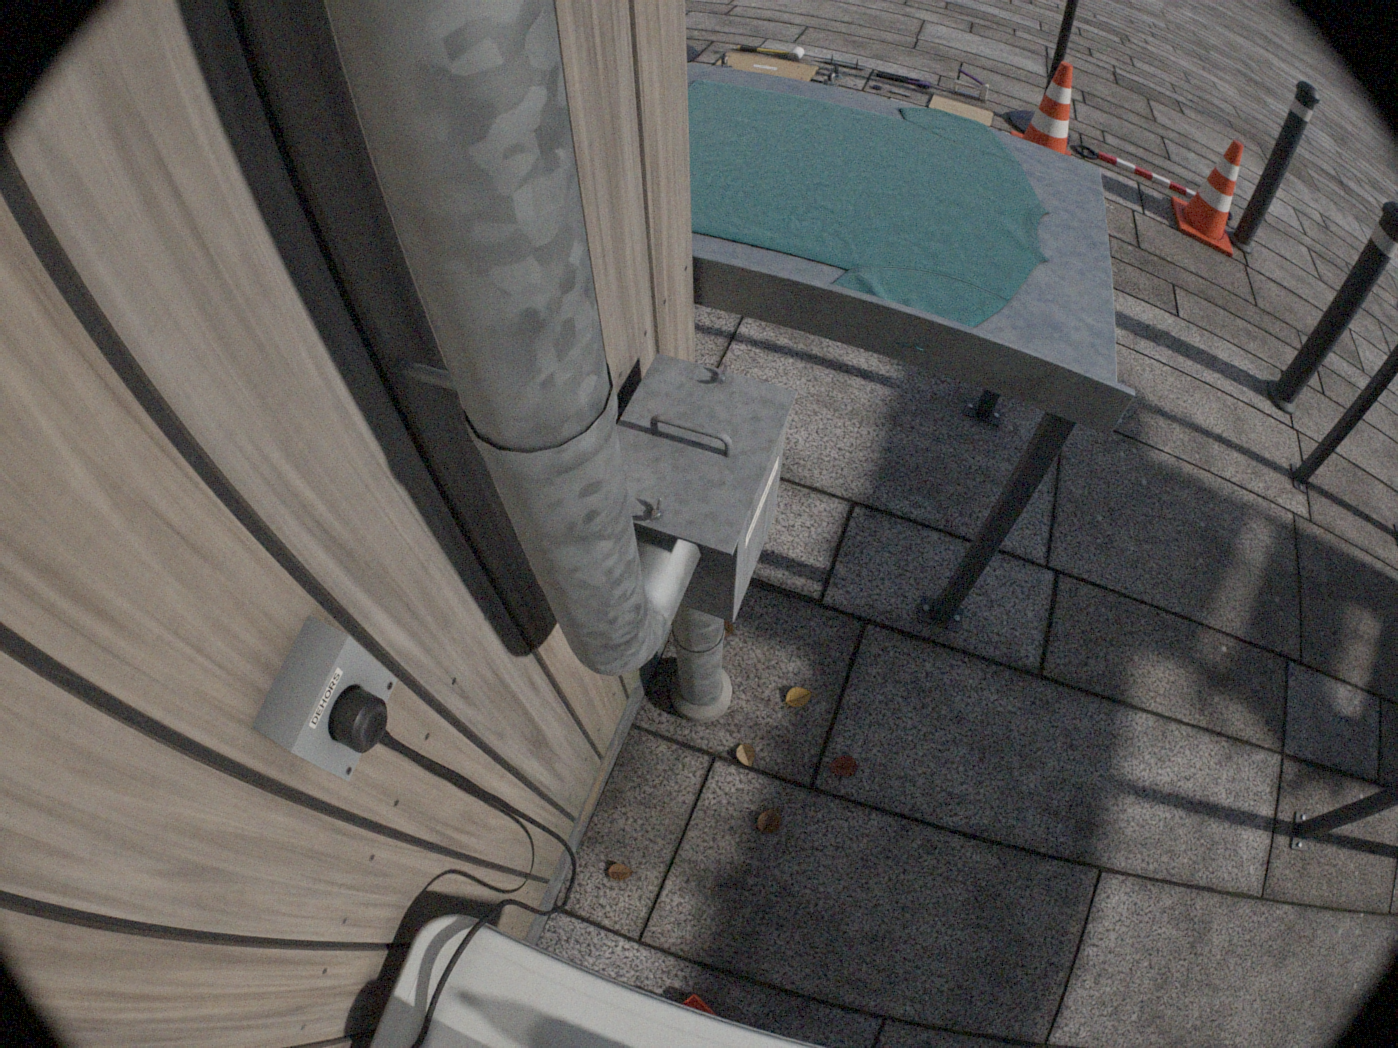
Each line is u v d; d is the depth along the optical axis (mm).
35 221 155
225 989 365
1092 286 993
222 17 186
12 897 188
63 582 219
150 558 271
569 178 266
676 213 792
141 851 285
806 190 1081
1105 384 818
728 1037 579
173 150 203
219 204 242
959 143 1180
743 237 1019
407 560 510
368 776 529
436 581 561
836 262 993
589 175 566
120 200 189
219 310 270
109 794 260
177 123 197
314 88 261
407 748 479
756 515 798
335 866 502
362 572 457
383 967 623
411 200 238
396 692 544
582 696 1065
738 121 1197
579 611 556
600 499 440
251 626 359
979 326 939
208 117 212
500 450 376
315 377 355
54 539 210
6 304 153
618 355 781
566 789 1135
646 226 734
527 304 292
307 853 459
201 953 339
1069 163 1183
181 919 320
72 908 231
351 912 540
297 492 370
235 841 372
